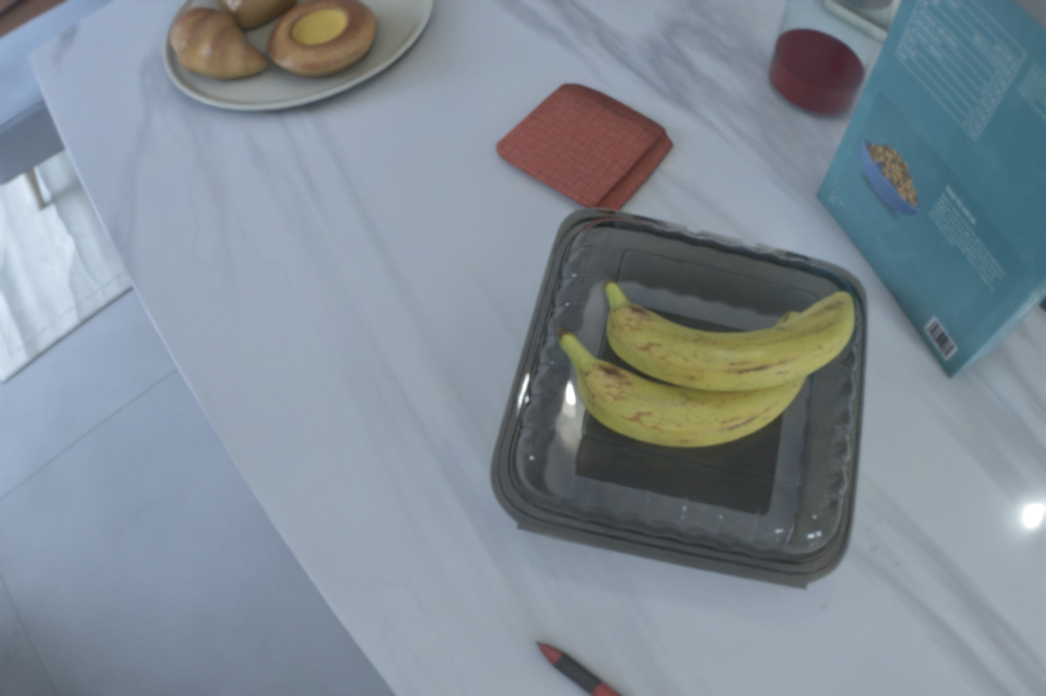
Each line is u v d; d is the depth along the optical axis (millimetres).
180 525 1384
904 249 526
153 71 675
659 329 424
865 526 480
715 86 659
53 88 673
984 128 405
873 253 563
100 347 1557
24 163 1534
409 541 478
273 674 1263
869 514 484
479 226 586
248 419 514
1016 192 401
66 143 636
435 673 440
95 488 1411
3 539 1348
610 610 459
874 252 562
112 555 1349
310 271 568
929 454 502
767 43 690
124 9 727
